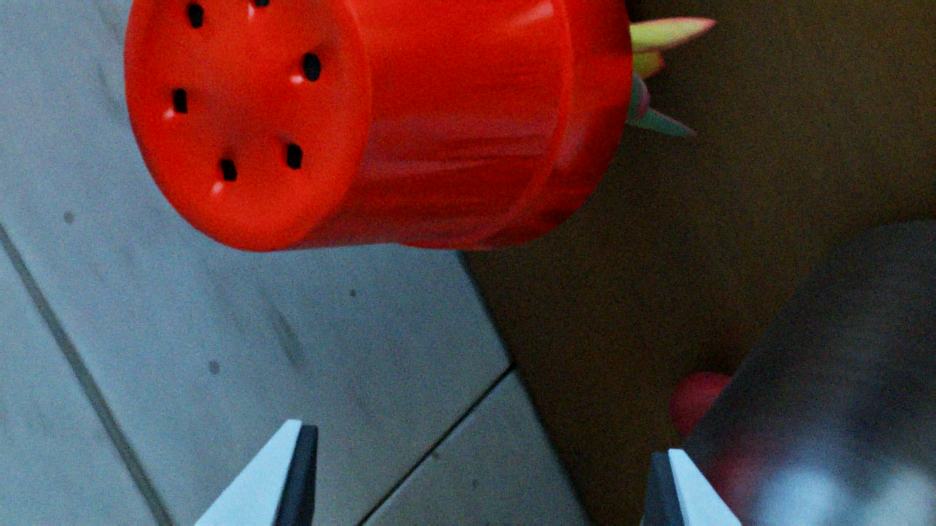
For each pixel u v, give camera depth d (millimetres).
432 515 452
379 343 450
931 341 332
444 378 469
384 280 457
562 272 463
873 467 297
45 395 359
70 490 359
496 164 318
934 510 295
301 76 291
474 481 469
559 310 470
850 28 383
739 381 338
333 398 430
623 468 486
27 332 359
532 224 347
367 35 280
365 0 283
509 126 315
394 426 447
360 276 449
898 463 299
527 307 476
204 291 402
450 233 338
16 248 363
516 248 468
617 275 453
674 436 469
